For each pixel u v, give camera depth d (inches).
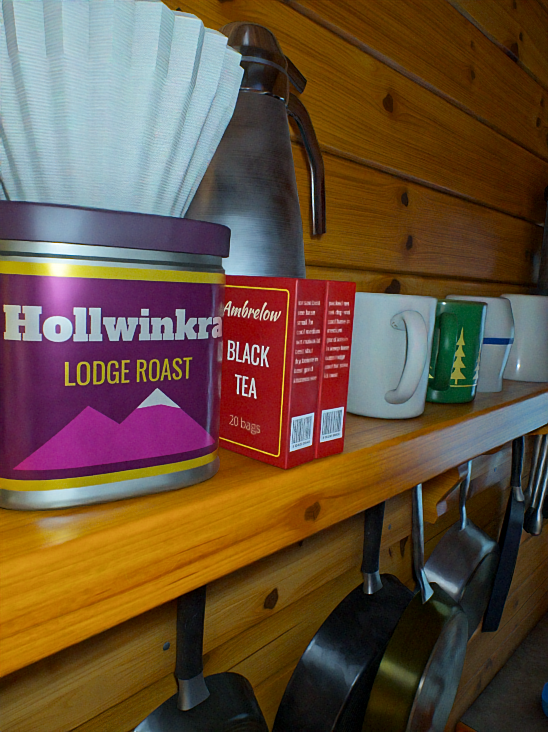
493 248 39.64
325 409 12.96
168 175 10.10
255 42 15.68
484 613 45.08
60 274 8.82
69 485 9.42
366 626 27.82
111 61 8.50
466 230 36.07
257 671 26.62
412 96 29.20
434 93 31.21
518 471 43.22
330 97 24.43
